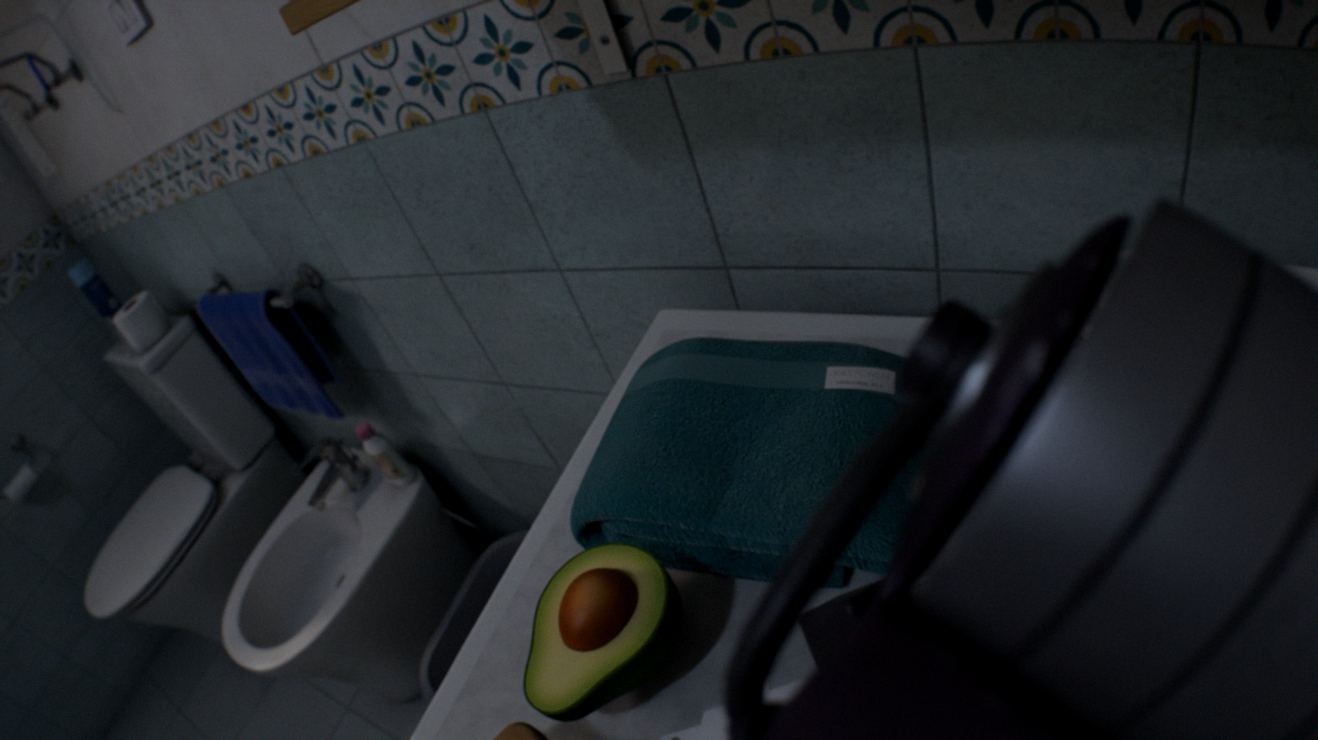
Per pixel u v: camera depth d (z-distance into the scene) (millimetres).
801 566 82
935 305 574
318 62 630
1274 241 388
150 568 1192
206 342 1312
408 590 1229
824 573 82
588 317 771
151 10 653
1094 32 357
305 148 740
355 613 1078
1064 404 53
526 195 667
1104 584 51
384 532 1158
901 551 73
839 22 428
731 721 83
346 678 1156
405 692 1287
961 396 72
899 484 365
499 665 391
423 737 363
